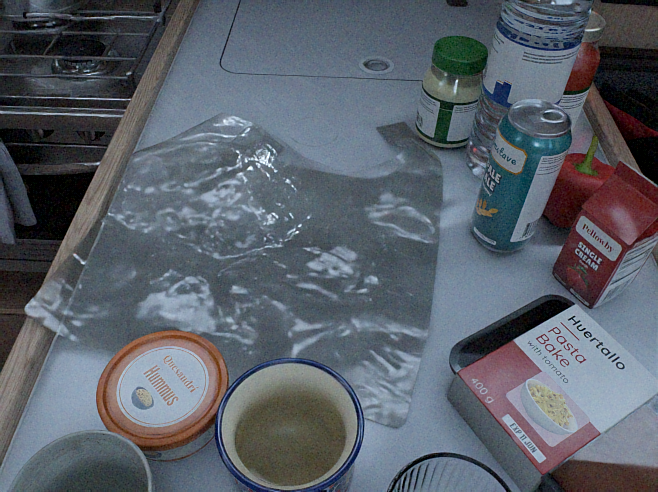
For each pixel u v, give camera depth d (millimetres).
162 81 792
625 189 484
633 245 479
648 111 685
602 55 925
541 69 549
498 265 579
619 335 523
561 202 579
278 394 410
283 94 784
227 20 932
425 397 476
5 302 1189
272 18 940
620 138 699
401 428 457
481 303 545
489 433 434
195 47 869
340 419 394
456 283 561
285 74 820
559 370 447
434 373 492
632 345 515
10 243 907
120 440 355
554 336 469
